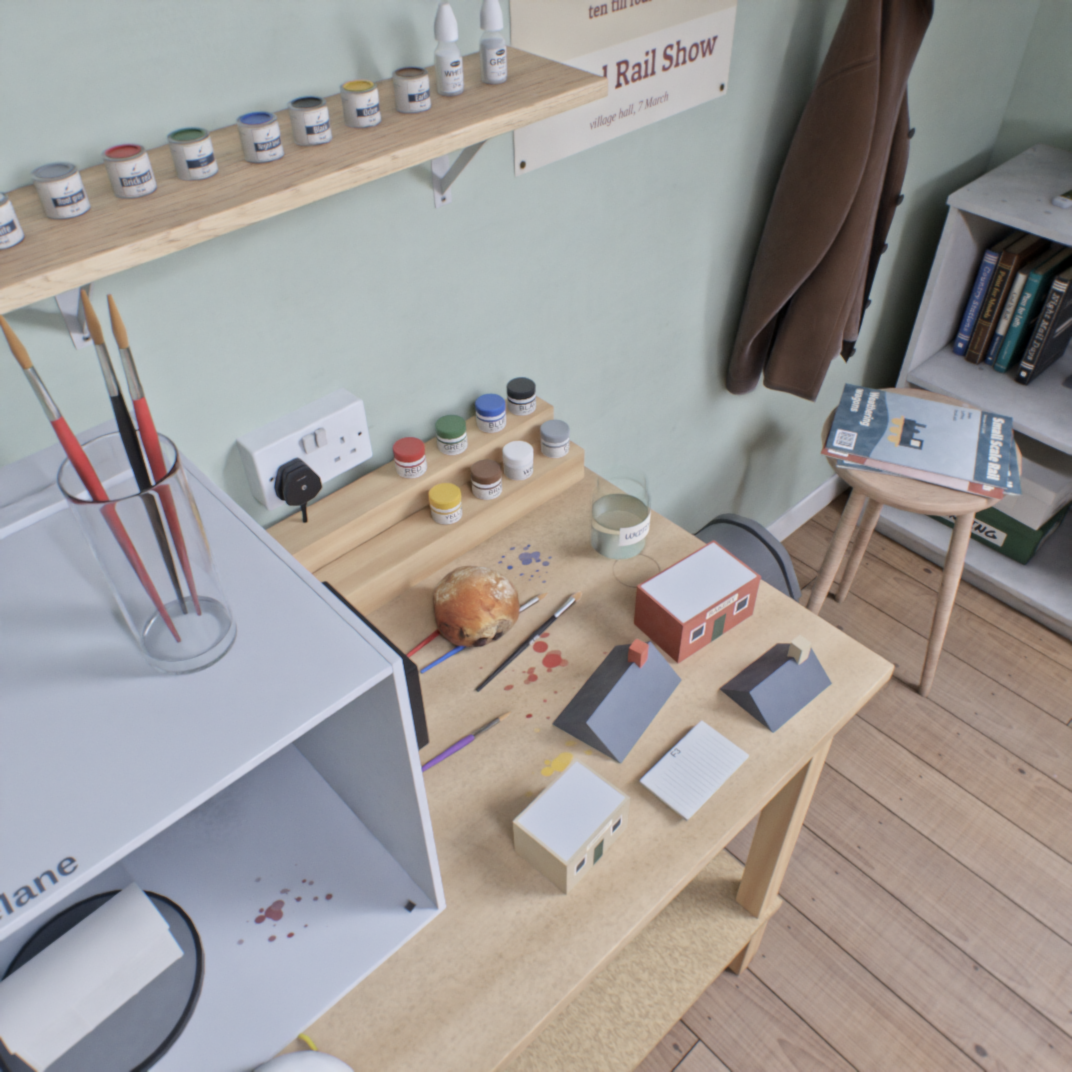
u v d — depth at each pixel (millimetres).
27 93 729
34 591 651
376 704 670
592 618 1102
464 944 828
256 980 800
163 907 833
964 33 1702
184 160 750
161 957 783
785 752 966
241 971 806
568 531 1210
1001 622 2134
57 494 717
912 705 1971
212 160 763
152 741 560
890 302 2080
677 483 1811
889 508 2314
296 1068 707
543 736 984
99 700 583
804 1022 1524
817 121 1334
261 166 781
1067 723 1936
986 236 1960
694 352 1610
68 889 498
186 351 936
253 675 595
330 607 637
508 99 888
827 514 2405
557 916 845
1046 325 1909
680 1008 1335
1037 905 1658
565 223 1224
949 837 1754
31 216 718
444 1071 754
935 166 1893
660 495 1787
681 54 1213
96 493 526
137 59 771
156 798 532
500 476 1169
